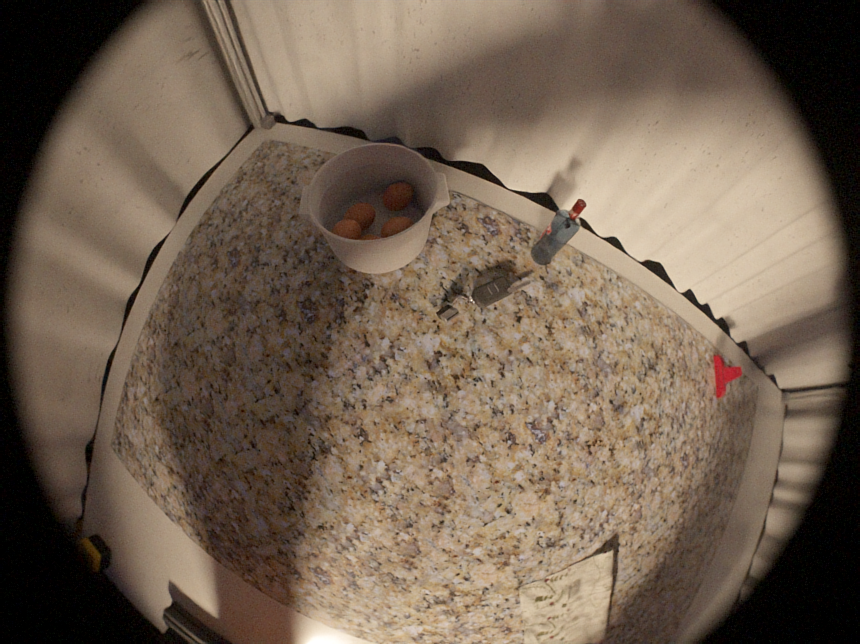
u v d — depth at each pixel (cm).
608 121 30.1
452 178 51.9
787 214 17.4
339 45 34.4
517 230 49.3
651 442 40.0
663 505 36.2
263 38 31.5
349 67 38.9
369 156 41.4
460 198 50.4
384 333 43.3
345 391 40.7
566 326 45.0
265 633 25.2
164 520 30.2
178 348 40.2
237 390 39.4
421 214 48.7
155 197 38.4
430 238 47.8
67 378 25.3
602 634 25.9
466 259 47.1
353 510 35.9
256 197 49.0
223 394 39.0
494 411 41.0
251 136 54.6
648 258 49.8
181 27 19.7
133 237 38.3
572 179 44.3
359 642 27.3
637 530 35.0
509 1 20.1
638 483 37.9
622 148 32.6
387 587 32.1
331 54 36.6
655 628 25.4
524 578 33.1
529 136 39.0
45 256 17.5
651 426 40.9
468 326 44.2
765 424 40.8
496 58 30.3
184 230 46.9
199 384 39.0
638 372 43.5
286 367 41.0
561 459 39.3
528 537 35.5
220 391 39.1
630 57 19.5
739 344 53.6
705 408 41.9
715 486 36.5
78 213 21.7
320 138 54.1
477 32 26.2
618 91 25.1
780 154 14.0
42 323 18.5
